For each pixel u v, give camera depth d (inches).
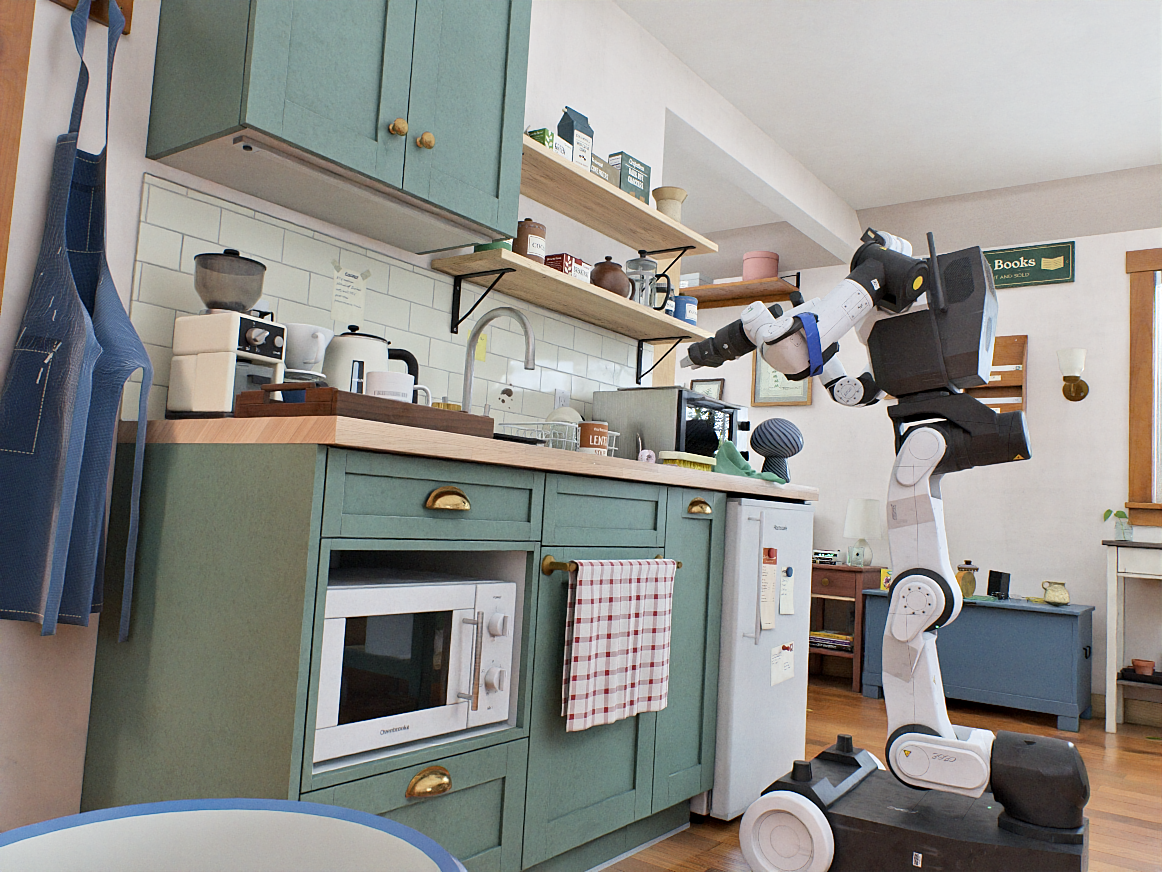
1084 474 168.43
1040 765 75.69
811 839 76.97
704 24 121.94
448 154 76.22
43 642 62.30
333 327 81.49
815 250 200.61
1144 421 163.06
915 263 77.16
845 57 128.33
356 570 70.20
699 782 88.73
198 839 6.63
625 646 73.80
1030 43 121.90
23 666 61.28
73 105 61.87
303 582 52.09
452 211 76.35
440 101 75.48
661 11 119.43
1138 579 161.78
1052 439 172.17
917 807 80.87
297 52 64.21
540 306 105.74
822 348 77.80
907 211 184.49
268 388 56.88
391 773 57.11
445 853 5.97
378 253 85.68
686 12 119.32
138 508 60.39
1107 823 101.53
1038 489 172.72
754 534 94.99
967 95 137.30
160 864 6.52
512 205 82.29
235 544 56.34
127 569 59.46
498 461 62.87
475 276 92.86
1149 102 136.15
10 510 58.14
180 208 69.90
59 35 63.22
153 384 68.16
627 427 105.36
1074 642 150.66
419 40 73.17
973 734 80.23
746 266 202.02
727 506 93.50
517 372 101.81
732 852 85.81
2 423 58.54
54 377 59.25
